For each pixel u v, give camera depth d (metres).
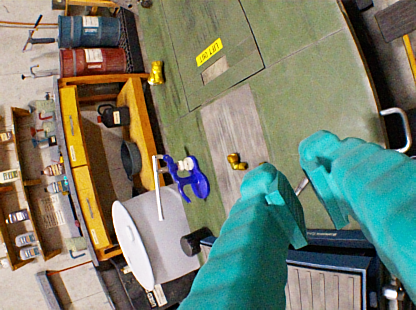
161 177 1.943
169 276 0.912
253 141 0.509
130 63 2.019
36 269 1.615
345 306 0.242
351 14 0.596
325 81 0.343
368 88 0.284
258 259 0.072
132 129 2.046
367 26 0.608
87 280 1.882
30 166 1.753
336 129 0.348
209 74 1.372
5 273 1.449
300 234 0.108
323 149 0.112
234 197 0.600
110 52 1.954
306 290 0.299
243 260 0.071
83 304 1.795
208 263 0.082
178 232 0.914
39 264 1.642
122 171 2.303
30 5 1.833
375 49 0.611
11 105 1.685
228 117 0.557
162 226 0.898
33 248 1.528
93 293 1.884
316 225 0.413
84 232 1.469
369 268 0.317
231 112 0.545
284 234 0.110
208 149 0.650
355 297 0.230
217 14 0.503
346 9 0.604
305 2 0.323
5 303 1.402
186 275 1.909
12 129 1.530
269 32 0.405
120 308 1.535
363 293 0.227
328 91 0.343
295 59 0.378
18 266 1.415
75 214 1.614
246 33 0.451
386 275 0.294
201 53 0.585
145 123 1.926
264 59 0.434
